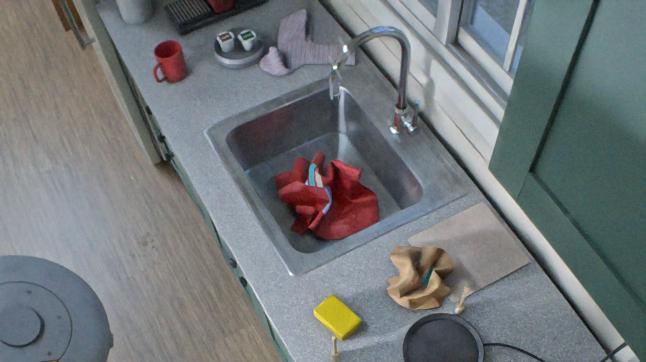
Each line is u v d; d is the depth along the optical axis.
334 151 1.751
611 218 0.669
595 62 0.566
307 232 1.647
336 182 1.669
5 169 2.646
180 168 2.279
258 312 2.088
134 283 2.421
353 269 1.412
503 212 1.494
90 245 2.488
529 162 0.746
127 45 1.696
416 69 1.512
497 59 1.267
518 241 1.445
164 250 2.478
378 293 1.389
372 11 1.511
